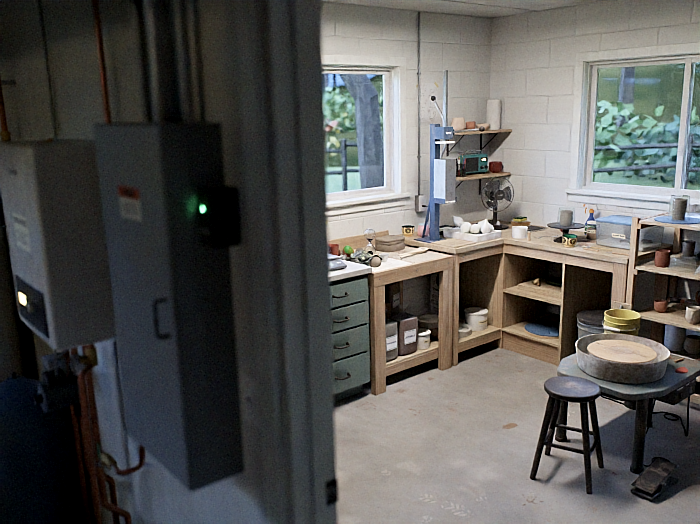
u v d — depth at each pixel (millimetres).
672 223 3845
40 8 2149
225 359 1483
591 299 4717
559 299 4596
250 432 1513
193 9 1398
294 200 1285
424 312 5355
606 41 4579
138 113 1711
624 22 4461
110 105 1853
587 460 3098
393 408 4046
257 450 1501
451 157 5256
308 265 1318
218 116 1390
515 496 3107
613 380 3283
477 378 4460
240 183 1364
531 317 5166
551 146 5050
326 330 1389
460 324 4939
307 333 1346
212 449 1502
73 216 1798
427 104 4998
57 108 2229
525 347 4830
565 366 3503
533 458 3436
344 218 4678
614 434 3663
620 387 3229
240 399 1525
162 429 1555
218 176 1398
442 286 4470
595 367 3325
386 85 4825
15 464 2448
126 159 1454
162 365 1488
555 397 3119
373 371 4209
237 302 1459
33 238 1816
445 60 5041
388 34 4654
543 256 4559
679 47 4196
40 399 2132
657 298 4543
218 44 1342
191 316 1412
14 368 3000
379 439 3673
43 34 2167
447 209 5326
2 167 1964
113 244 1608
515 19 5114
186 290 1395
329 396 1424
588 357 3346
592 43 4661
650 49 4339
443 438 3666
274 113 1226
